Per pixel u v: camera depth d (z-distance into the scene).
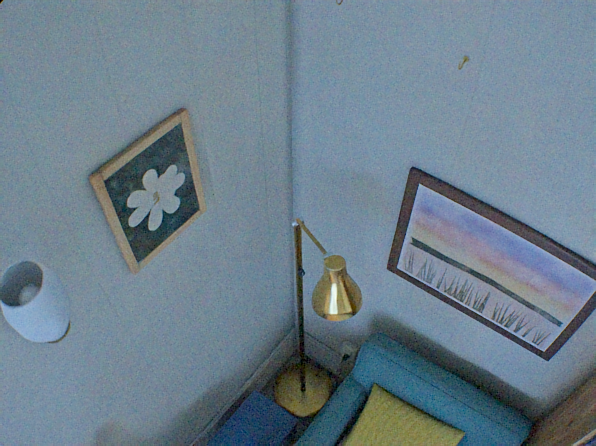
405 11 0.971
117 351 1.264
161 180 1.073
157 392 1.572
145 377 1.458
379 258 1.635
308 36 1.185
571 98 0.855
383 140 1.275
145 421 1.596
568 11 0.724
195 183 1.179
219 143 1.210
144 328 1.327
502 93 0.961
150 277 1.240
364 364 1.781
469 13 0.880
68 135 0.809
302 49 1.228
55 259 0.923
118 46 0.799
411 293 1.653
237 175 1.352
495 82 0.954
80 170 0.875
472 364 1.705
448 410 1.629
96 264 1.040
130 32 0.804
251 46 1.114
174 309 1.416
